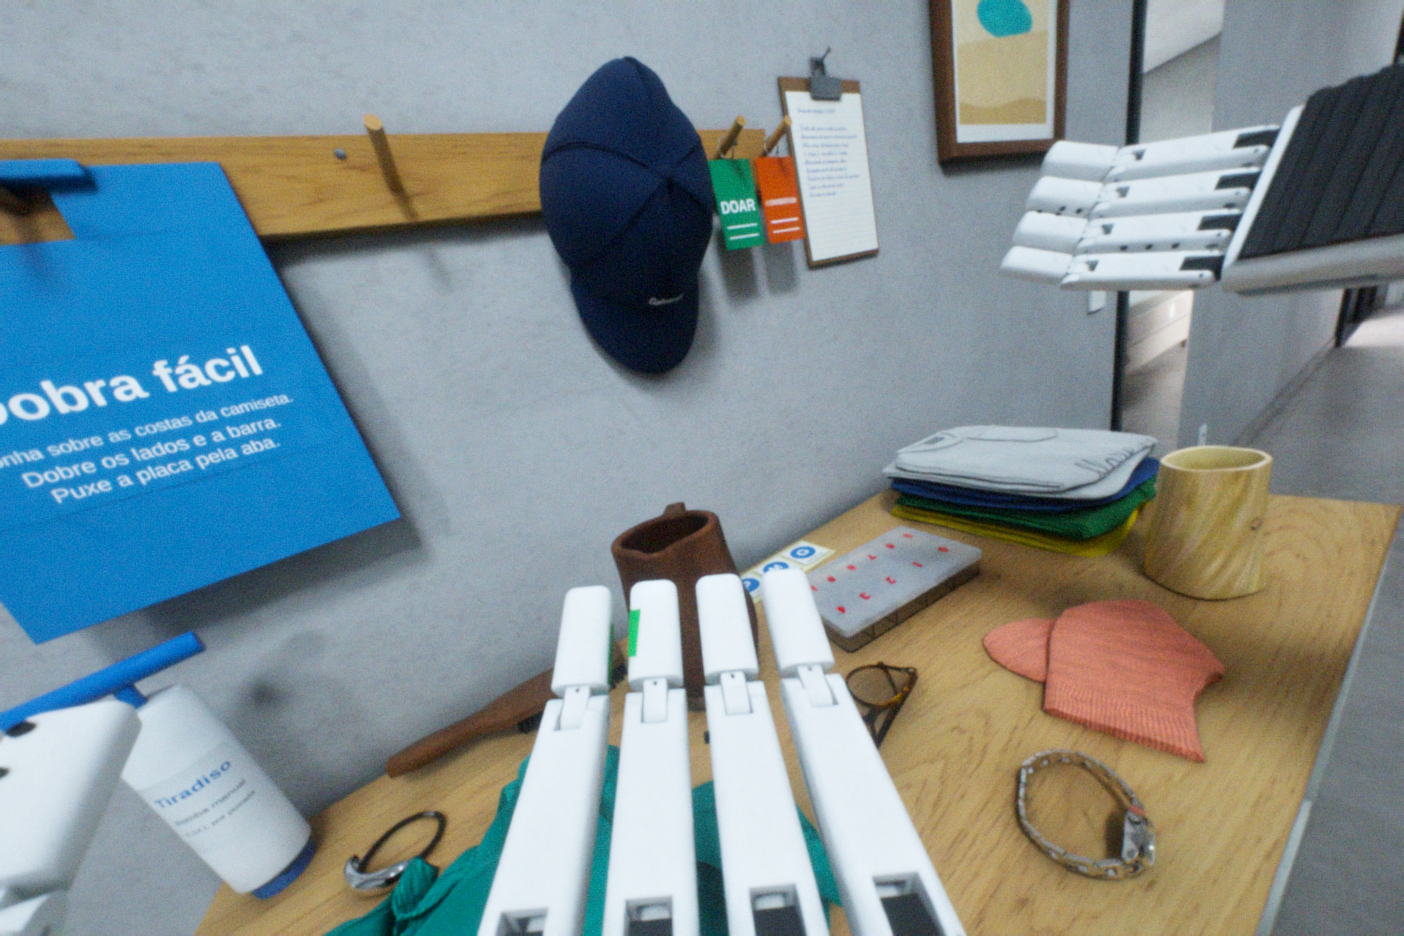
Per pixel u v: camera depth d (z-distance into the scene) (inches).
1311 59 65.75
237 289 12.26
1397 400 83.71
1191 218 7.58
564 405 18.32
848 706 3.59
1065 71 31.51
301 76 12.96
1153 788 9.52
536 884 2.62
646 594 4.60
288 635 14.89
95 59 11.09
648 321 17.81
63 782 2.60
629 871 2.65
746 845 2.73
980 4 26.51
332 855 13.73
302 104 13.06
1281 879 17.88
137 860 13.86
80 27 10.90
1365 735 35.66
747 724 3.51
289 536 13.20
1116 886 8.24
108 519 11.42
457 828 13.41
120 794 13.43
